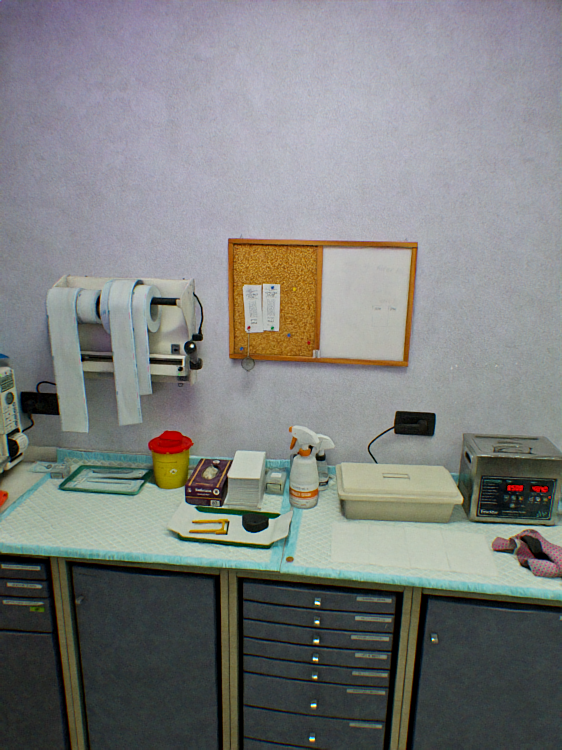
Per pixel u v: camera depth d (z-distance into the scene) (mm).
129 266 1855
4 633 1658
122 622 1596
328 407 1902
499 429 1848
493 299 1737
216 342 1889
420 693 1542
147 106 1711
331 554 1540
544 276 1700
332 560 1511
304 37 1606
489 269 1715
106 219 1822
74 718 1736
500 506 1688
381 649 1517
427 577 1448
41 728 1748
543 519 1690
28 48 1709
